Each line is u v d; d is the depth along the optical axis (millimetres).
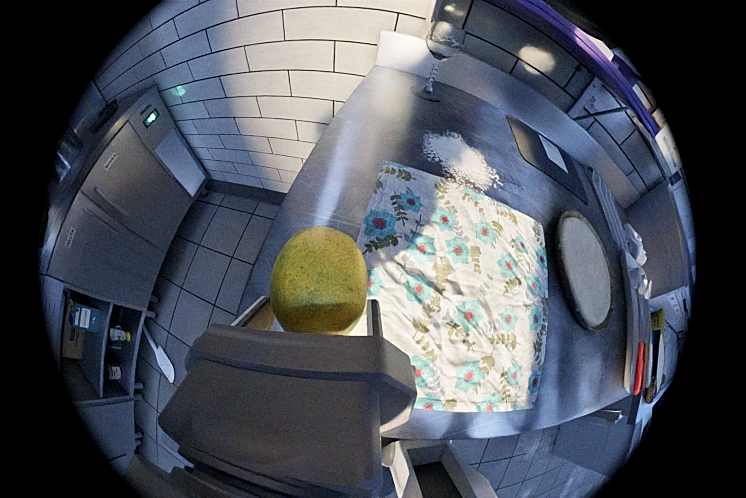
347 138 268
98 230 382
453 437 155
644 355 166
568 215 273
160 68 330
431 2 209
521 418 162
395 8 248
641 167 241
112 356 568
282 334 89
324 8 261
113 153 355
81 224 282
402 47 325
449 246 224
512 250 234
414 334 188
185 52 310
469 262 220
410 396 74
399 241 219
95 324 419
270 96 546
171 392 745
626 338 211
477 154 291
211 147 822
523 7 91
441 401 168
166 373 764
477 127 326
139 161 517
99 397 292
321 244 137
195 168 934
